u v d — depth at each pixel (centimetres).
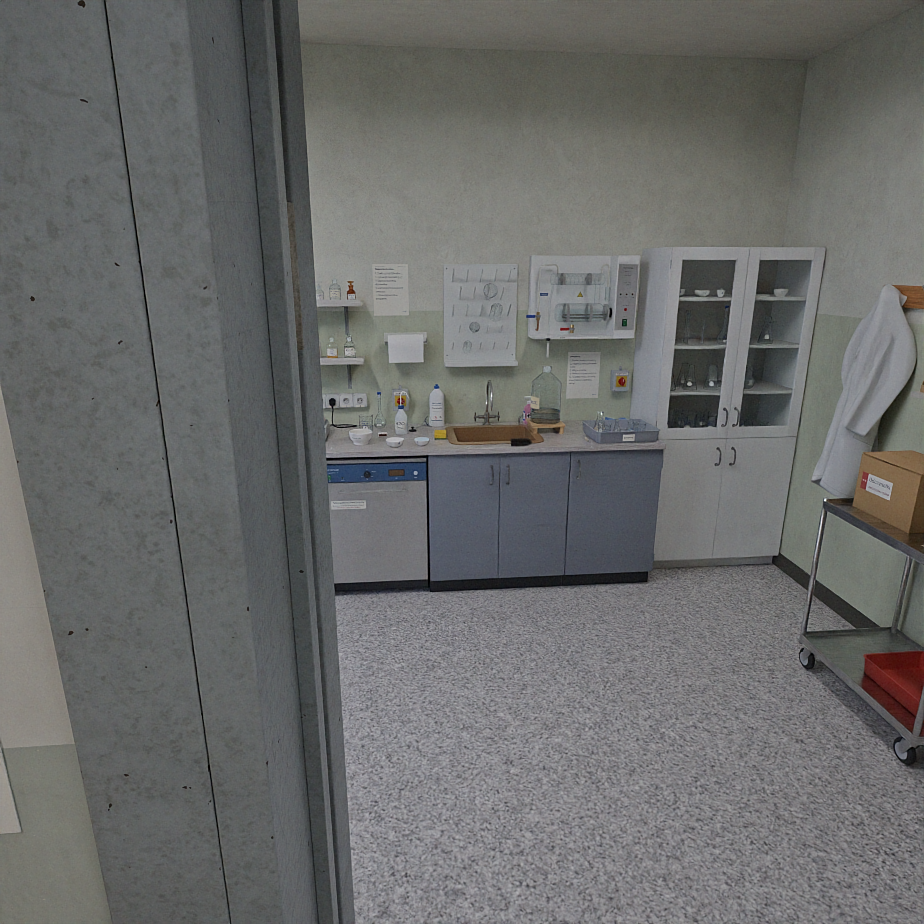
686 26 323.7
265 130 35.1
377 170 369.6
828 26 323.5
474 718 278.1
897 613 312.2
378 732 269.6
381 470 356.8
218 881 36.4
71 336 27.4
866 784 242.7
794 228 392.8
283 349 38.5
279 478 40.4
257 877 36.6
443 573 377.6
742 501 403.5
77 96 24.9
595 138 376.1
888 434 321.9
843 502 293.7
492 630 345.9
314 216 373.3
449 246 385.4
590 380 417.5
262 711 33.8
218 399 28.8
